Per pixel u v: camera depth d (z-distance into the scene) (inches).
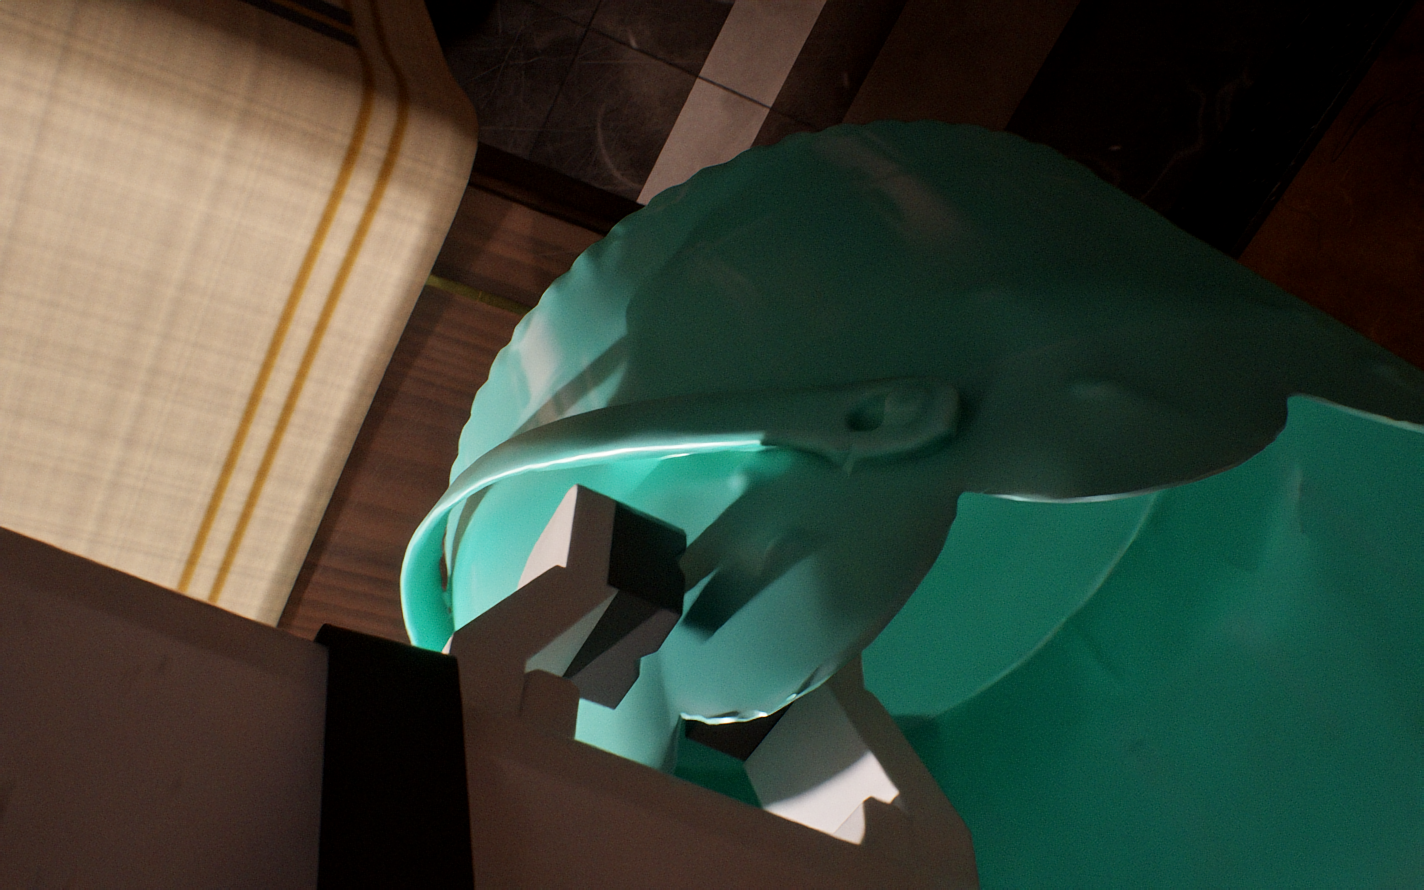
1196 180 51.82
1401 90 45.62
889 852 5.65
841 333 7.52
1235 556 11.86
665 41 44.19
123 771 3.95
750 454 7.10
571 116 44.67
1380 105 46.19
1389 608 10.52
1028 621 13.43
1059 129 49.62
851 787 6.17
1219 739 12.08
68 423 13.87
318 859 3.86
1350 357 7.00
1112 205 9.02
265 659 4.48
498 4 42.23
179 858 3.85
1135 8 47.90
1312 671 11.35
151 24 12.18
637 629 6.27
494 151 14.58
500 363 10.10
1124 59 48.83
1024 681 13.62
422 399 14.80
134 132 12.44
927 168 9.12
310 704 4.42
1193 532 12.40
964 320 7.23
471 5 42.04
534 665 5.65
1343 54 47.39
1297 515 11.24
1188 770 12.23
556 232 14.20
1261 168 49.21
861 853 5.17
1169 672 12.60
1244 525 11.71
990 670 13.69
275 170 12.93
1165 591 12.79
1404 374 7.12
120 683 4.15
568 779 4.71
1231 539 11.88
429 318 14.33
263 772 4.17
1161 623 12.78
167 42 12.23
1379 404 6.37
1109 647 13.17
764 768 6.62
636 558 6.33
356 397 14.50
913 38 46.34
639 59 44.28
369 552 15.64
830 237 8.44
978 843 12.85
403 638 16.40
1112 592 13.30
